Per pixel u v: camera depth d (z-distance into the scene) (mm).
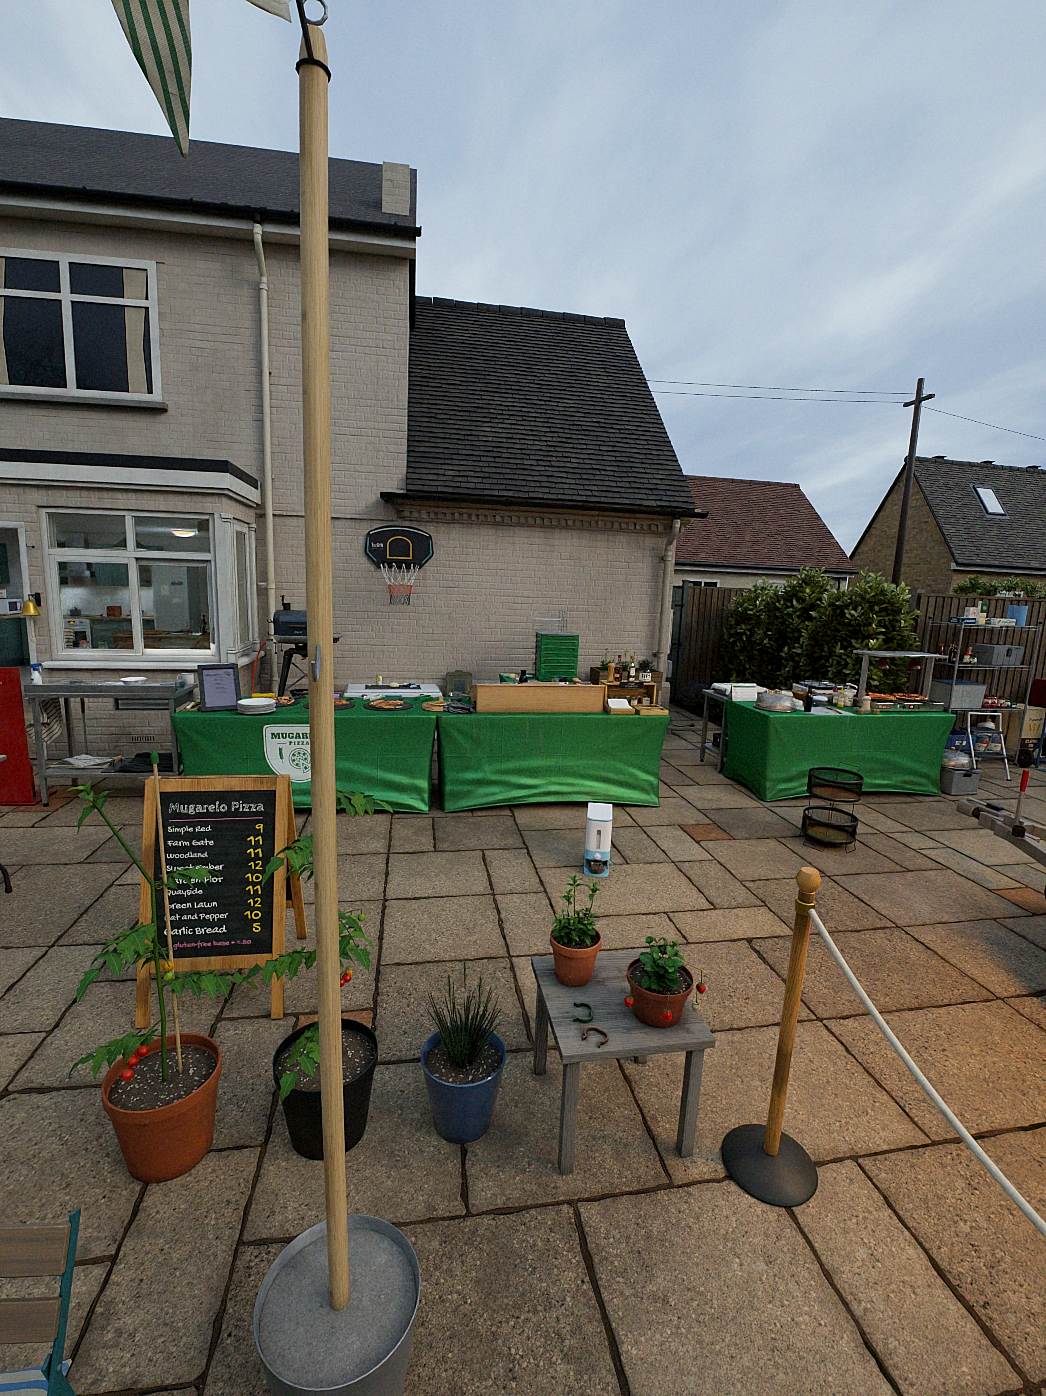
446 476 6794
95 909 3138
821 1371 1342
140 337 6074
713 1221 1682
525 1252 1586
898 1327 1430
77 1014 2380
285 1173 1776
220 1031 2331
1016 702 7081
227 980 1810
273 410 6418
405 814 4618
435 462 6890
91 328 5988
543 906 3361
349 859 3837
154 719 5696
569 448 7448
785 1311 1462
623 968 2115
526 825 4494
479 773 4698
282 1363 1137
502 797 4714
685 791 5389
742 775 5495
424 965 2799
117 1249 1545
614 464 7383
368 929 3072
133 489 5328
